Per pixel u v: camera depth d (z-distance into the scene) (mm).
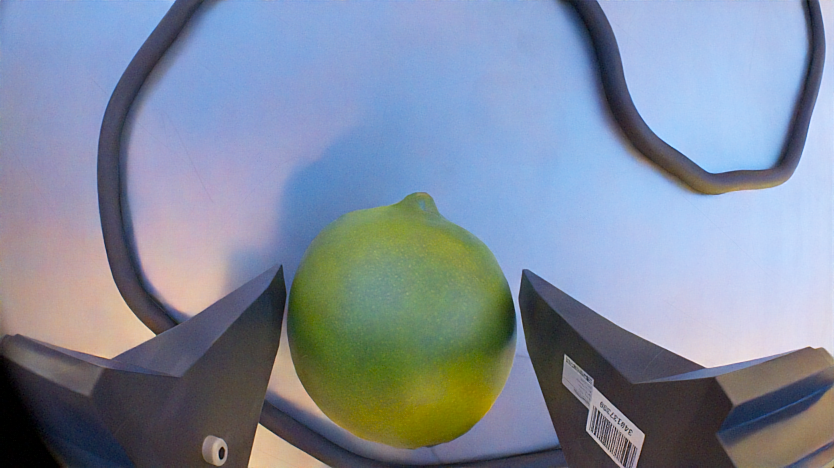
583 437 85
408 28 169
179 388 59
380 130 162
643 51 194
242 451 78
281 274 114
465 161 168
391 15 168
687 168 182
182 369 62
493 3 178
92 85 134
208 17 150
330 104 159
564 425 94
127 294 123
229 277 143
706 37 206
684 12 205
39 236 120
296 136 154
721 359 189
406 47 168
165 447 51
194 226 141
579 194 178
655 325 181
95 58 135
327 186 155
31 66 124
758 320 198
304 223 152
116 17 139
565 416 93
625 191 184
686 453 54
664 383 62
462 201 166
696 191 194
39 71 125
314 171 155
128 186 135
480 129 171
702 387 54
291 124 154
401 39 168
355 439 146
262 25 155
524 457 155
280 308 111
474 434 157
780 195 210
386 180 161
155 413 50
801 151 206
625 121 179
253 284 101
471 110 171
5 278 110
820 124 228
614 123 186
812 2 234
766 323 199
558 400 97
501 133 173
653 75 194
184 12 140
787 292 206
